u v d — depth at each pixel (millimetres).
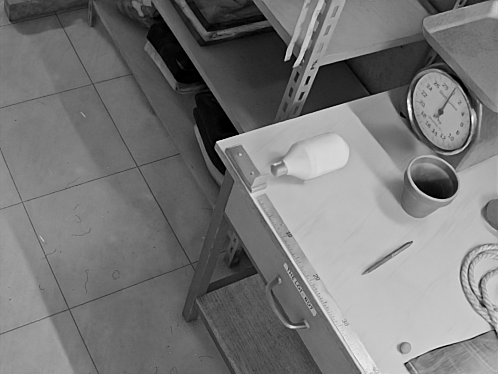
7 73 2480
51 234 2140
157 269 2143
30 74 2498
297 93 1560
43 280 2046
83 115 2435
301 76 1521
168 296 2098
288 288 1408
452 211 1448
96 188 2270
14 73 2486
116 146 2384
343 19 1586
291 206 1375
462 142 1432
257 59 2007
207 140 2130
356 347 1221
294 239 1329
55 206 2201
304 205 1382
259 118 1875
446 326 1283
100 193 2262
